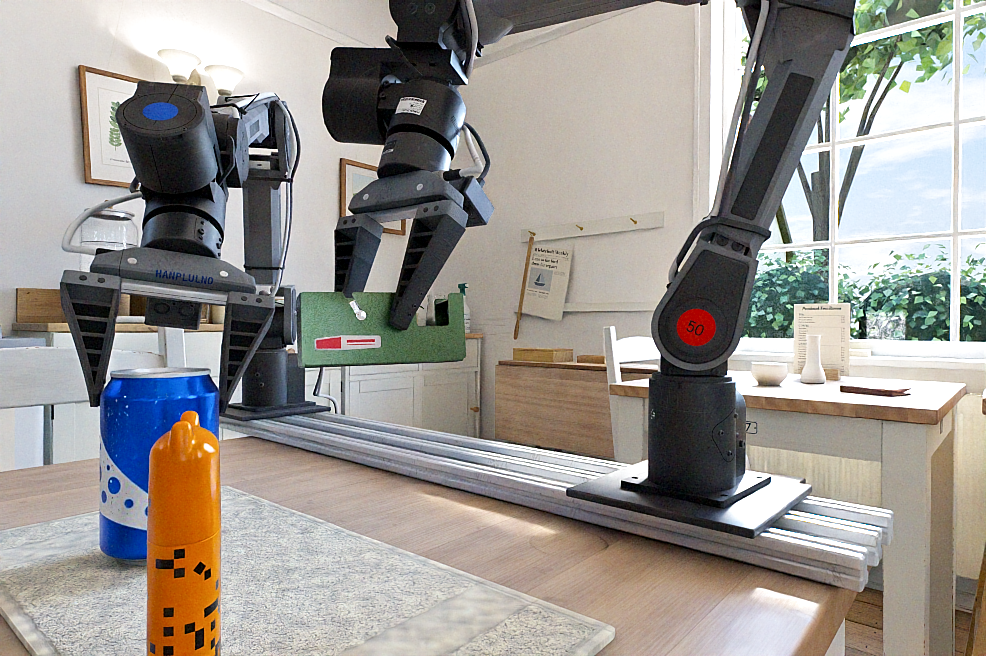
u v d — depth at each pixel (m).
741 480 0.461
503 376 2.724
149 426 0.349
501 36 0.503
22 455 1.531
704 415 0.428
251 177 0.812
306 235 2.879
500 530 0.437
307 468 0.622
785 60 0.420
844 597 0.361
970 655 1.566
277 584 0.335
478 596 0.321
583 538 0.421
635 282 2.666
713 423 0.428
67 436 1.774
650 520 0.419
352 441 0.669
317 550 0.385
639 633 0.291
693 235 0.429
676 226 2.542
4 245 2.012
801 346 1.793
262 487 0.548
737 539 0.380
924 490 1.135
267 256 0.852
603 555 0.390
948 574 1.589
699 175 2.457
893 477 1.168
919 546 1.140
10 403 0.751
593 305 2.774
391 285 3.280
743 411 0.478
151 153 0.429
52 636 0.278
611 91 2.746
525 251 3.070
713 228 0.435
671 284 0.424
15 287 2.036
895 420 1.153
